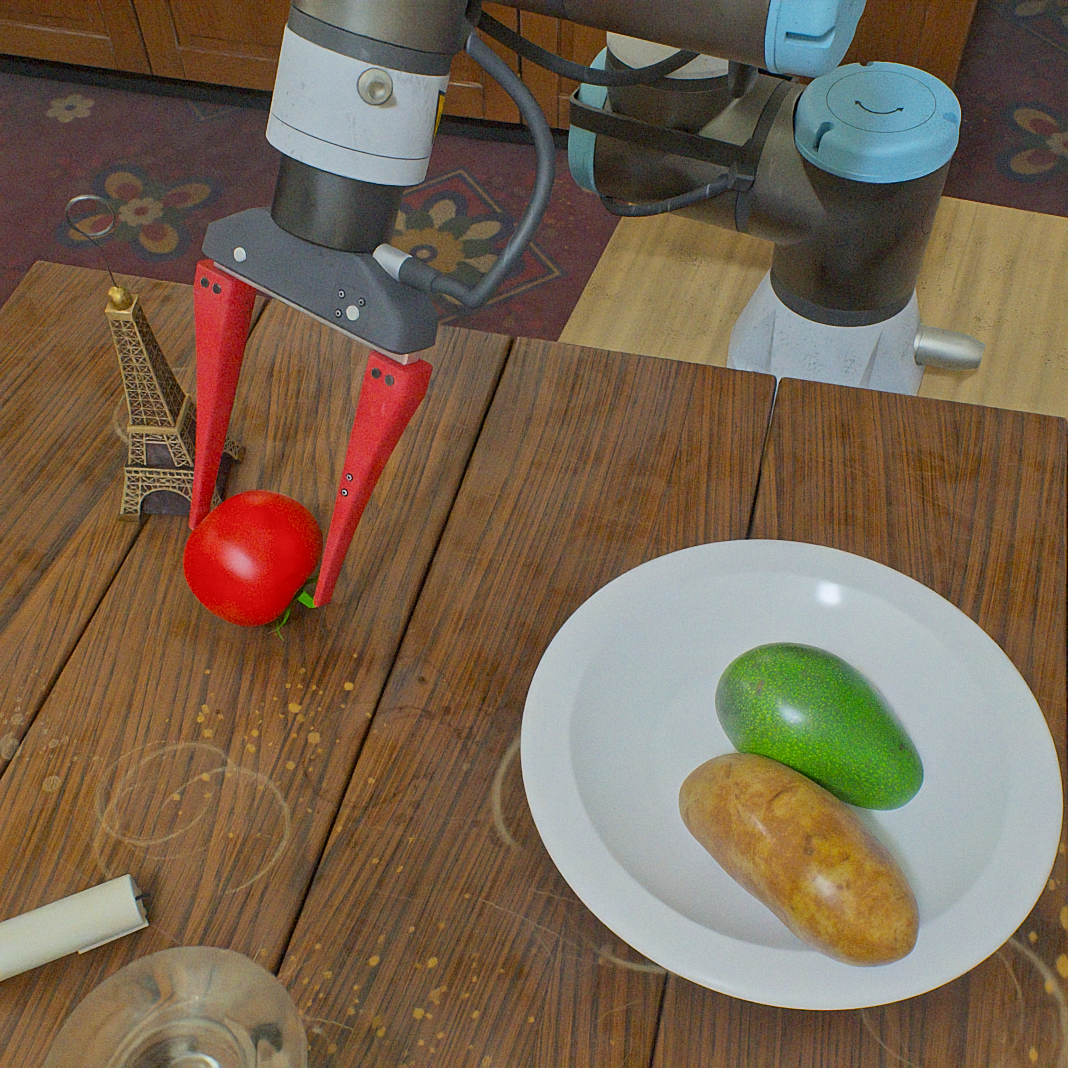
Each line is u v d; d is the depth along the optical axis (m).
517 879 0.549
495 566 0.652
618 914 0.507
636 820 0.547
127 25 2.055
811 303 0.815
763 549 0.615
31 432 0.718
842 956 0.472
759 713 0.527
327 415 0.721
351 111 0.484
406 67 0.482
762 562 0.610
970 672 0.571
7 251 1.986
